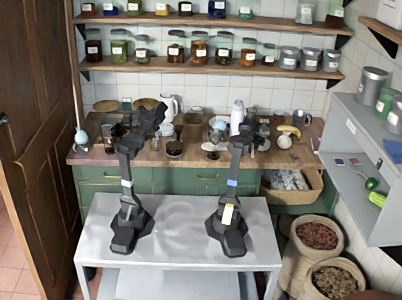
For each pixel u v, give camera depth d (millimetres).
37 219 1717
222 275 1957
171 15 1994
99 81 2316
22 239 1546
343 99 1570
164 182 2039
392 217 1198
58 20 1937
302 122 2284
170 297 1819
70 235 2276
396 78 1564
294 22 2022
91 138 2103
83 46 2184
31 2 1519
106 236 1633
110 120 2256
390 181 1143
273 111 2341
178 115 2399
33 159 1657
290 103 2445
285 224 2471
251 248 1610
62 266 2087
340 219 2161
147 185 2047
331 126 1731
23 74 1512
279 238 2516
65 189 2189
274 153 2048
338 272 1746
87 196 2078
